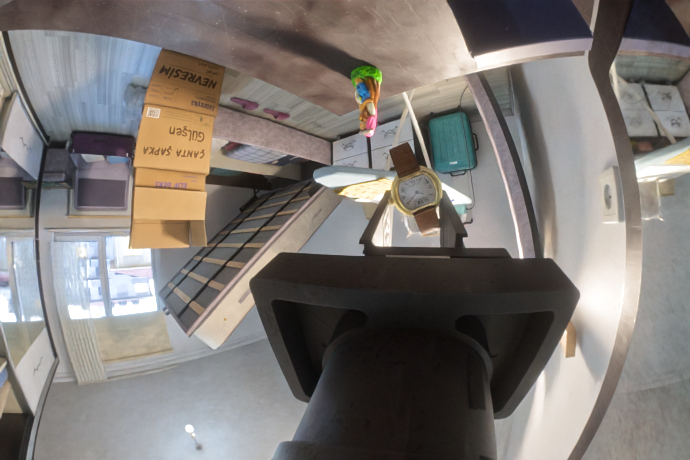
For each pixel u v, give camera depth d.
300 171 3.083
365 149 2.151
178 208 0.963
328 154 2.414
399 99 1.711
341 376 0.053
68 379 0.976
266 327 0.077
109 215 1.771
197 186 1.062
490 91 0.765
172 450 0.910
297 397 0.093
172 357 2.244
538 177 1.011
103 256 1.772
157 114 0.848
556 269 0.053
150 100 0.797
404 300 0.058
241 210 3.125
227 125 1.532
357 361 0.055
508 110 1.668
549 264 0.057
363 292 0.060
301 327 0.091
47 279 1.089
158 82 0.814
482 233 1.887
